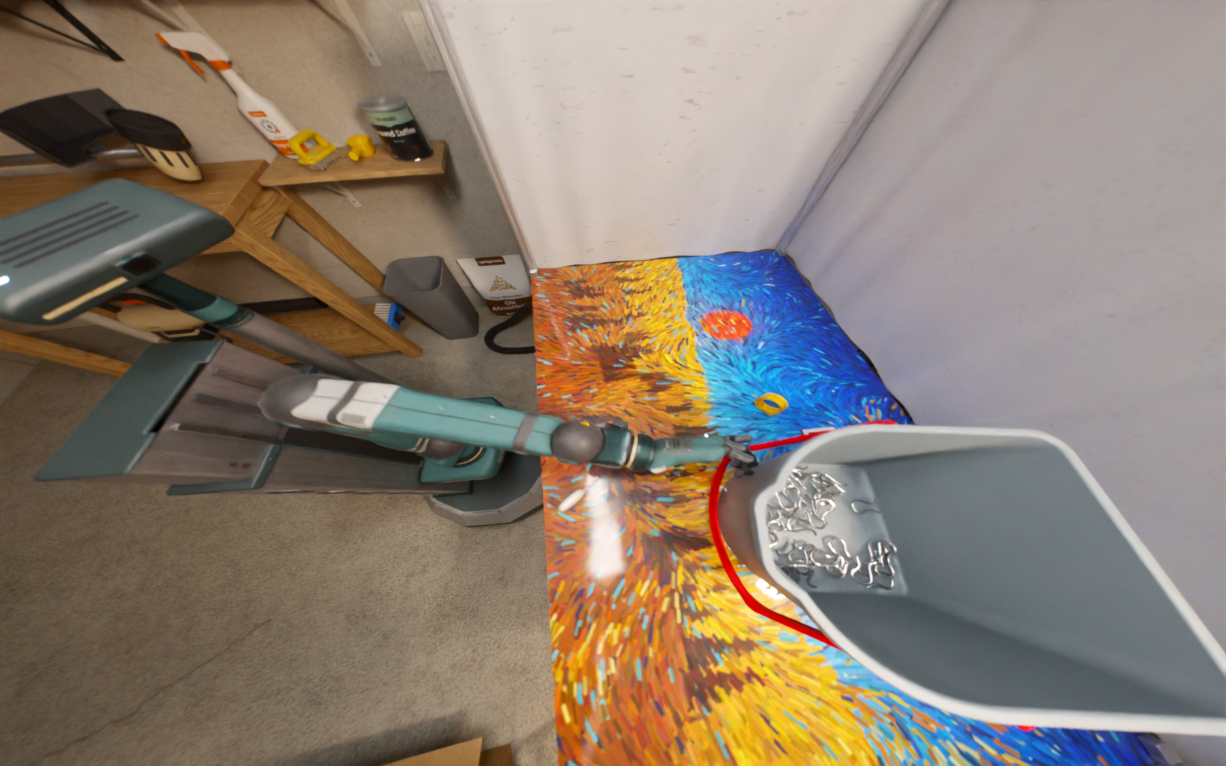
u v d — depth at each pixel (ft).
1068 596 1.008
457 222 4.187
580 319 2.488
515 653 3.240
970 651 0.980
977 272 1.556
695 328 2.436
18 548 3.766
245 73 2.595
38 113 2.306
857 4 1.472
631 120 1.806
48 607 3.454
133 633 3.332
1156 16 0.983
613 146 1.934
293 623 3.376
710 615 1.468
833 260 2.419
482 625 3.365
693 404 2.074
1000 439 1.141
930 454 1.431
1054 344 1.336
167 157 2.497
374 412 1.088
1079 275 1.229
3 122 2.139
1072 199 1.218
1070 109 1.174
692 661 1.380
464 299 5.172
